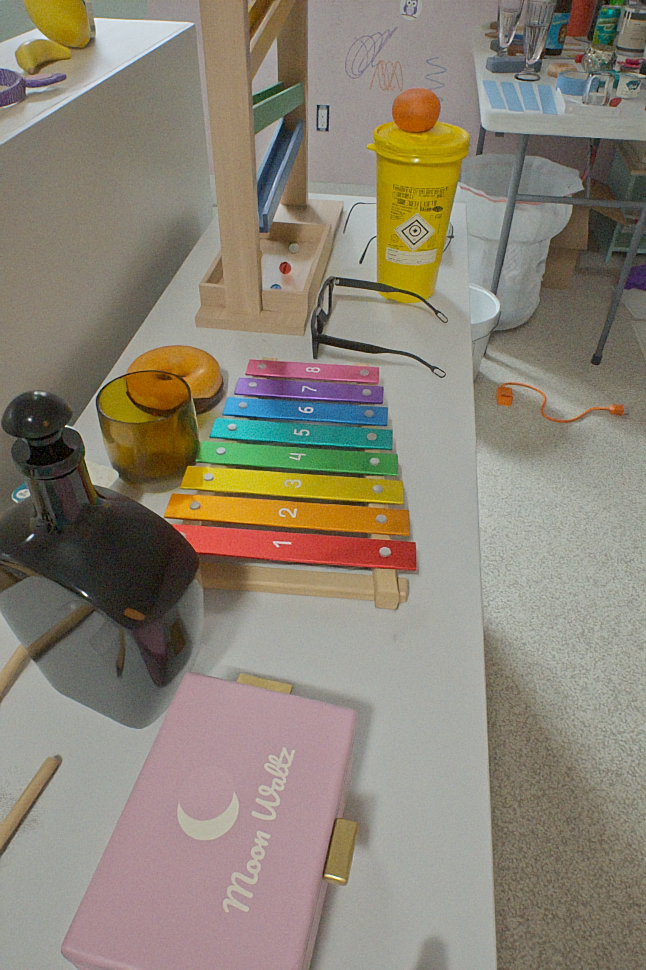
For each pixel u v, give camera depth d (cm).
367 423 61.8
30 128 60.7
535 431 193.1
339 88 278.2
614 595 150.1
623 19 213.3
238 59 62.5
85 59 80.7
